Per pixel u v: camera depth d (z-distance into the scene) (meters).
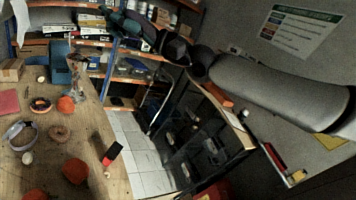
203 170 0.980
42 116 0.663
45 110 0.658
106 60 1.784
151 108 1.562
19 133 0.605
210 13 0.493
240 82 0.074
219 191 0.566
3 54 1.249
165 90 1.666
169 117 1.250
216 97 0.647
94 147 0.536
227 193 0.524
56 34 1.252
